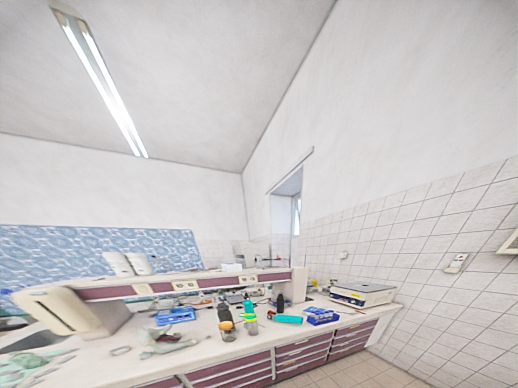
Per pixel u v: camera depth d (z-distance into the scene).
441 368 1.258
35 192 2.556
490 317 0.951
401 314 1.401
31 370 0.683
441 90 0.861
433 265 1.109
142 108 1.897
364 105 1.180
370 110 1.158
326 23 1.233
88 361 0.735
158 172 2.973
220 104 1.879
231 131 2.292
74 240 1.289
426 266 1.144
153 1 1.110
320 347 1.215
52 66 1.460
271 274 1.245
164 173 3.011
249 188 3.361
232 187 3.551
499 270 0.871
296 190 2.617
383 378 1.455
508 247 0.754
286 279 1.335
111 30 1.244
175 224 3.511
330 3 1.145
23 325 1.303
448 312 1.115
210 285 1.093
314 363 1.338
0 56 1.378
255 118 2.088
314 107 1.530
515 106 0.703
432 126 0.927
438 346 1.230
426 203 1.044
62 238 1.253
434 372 1.313
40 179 2.507
